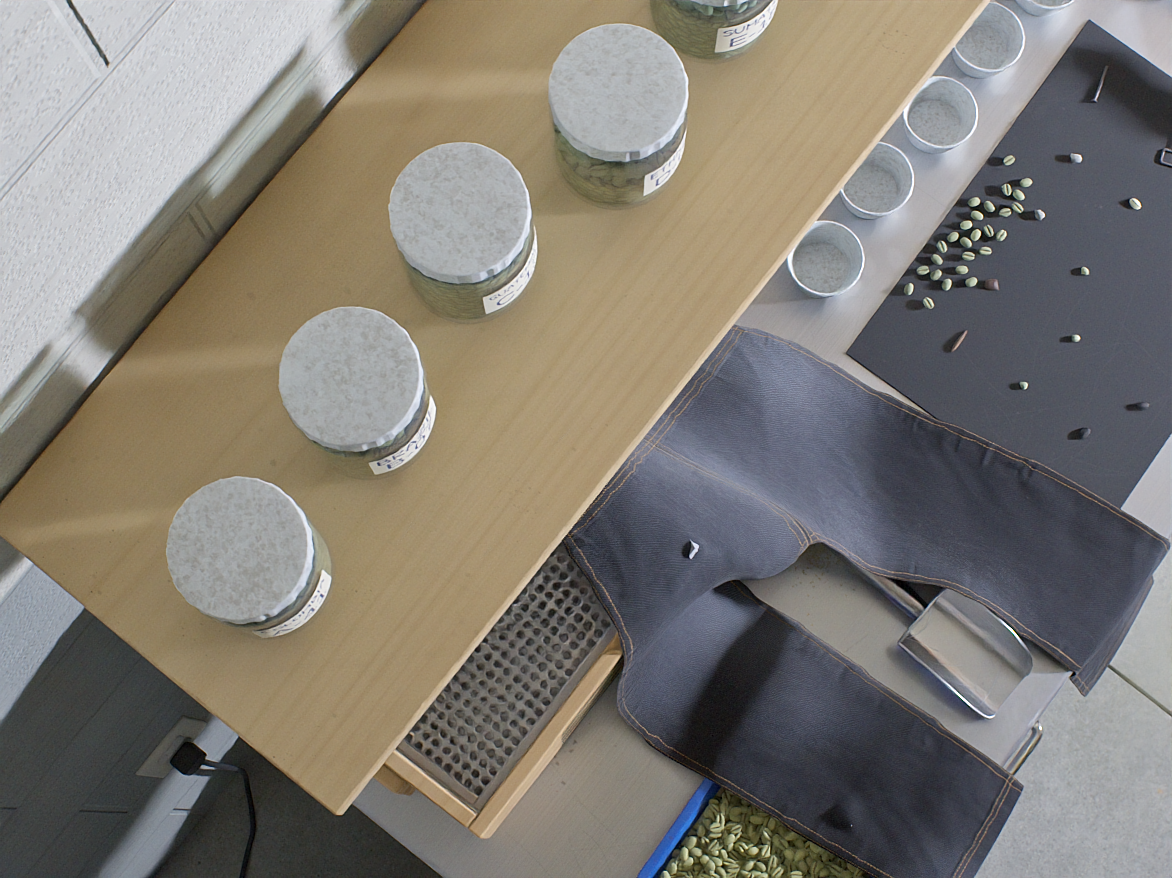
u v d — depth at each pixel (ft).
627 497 4.668
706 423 5.099
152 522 3.714
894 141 5.451
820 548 5.230
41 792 5.478
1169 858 7.965
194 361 3.775
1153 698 8.096
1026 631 5.097
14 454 3.664
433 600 3.689
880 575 5.067
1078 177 5.429
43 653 4.643
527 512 3.722
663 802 5.102
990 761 5.037
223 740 7.301
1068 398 5.308
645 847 5.080
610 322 3.794
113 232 3.391
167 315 3.792
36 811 5.569
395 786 4.564
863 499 5.201
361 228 3.827
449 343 3.784
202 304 3.796
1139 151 5.445
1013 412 5.299
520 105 3.877
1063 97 5.474
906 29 3.913
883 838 4.977
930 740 5.023
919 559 5.109
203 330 3.786
